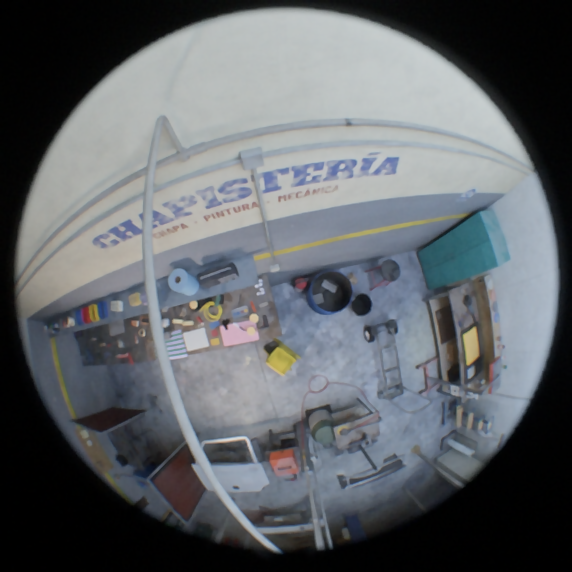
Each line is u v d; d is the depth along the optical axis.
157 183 0.736
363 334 3.420
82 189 0.521
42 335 1.566
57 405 1.289
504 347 1.851
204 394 3.231
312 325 3.453
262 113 0.574
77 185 0.483
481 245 1.980
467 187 1.348
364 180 1.133
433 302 3.280
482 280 2.399
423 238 2.932
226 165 0.761
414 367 3.293
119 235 0.953
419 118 0.629
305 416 3.171
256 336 2.546
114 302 1.723
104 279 1.389
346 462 2.957
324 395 3.240
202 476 2.105
